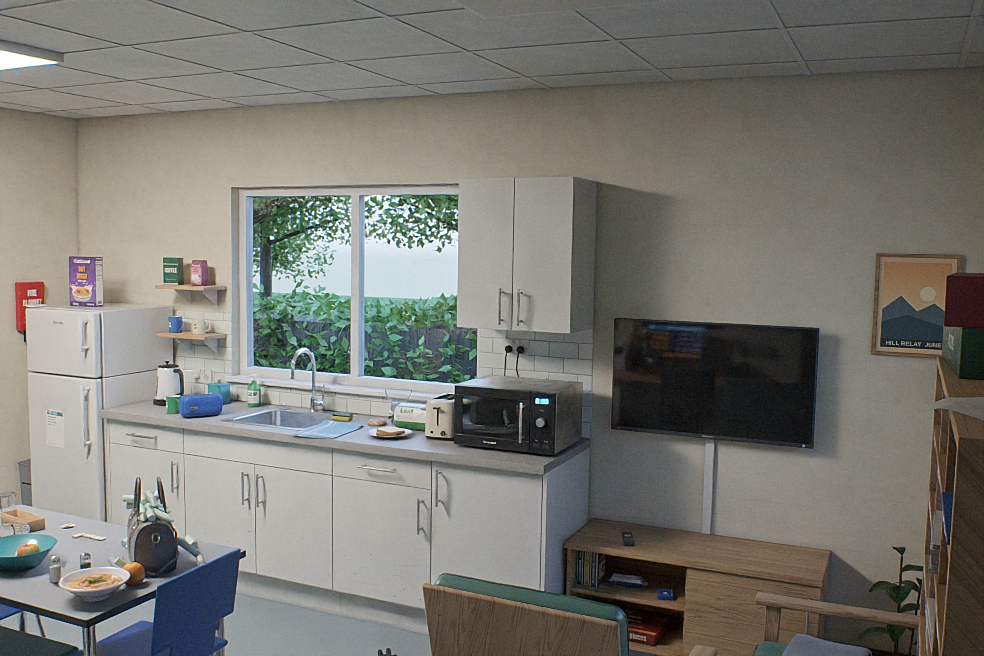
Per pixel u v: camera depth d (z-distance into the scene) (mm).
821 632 3893
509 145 4546
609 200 4356
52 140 5602
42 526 3482
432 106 4706
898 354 3865
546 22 3123
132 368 5227
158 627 2805
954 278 1506
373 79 4277
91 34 3367
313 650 4148
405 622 4398
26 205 5461
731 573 3833
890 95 3814
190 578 2906
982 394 1344
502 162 4569
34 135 5482
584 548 4099
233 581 3132
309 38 3421
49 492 5206
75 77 4275
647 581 4218
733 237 4130
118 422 4998
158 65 3973
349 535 4415
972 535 1031
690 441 4281
